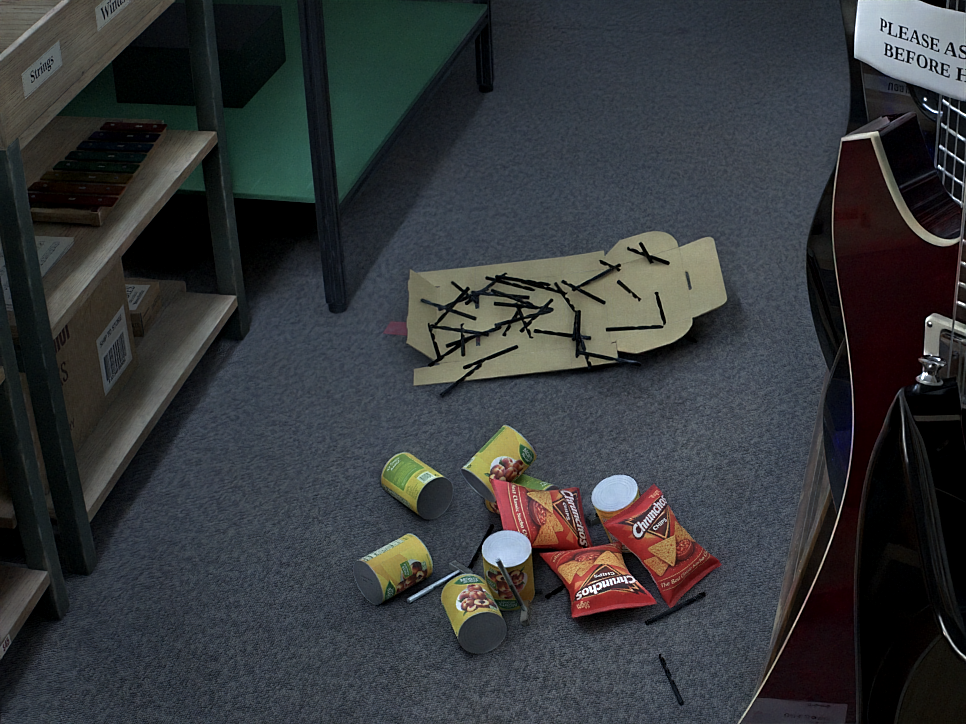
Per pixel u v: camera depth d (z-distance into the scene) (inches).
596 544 126.26
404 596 120.92
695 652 117.41
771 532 127.95
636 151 176.07
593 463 134.02
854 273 41.43
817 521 82.70
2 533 120.29
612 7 206.35
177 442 134.52
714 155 175.71
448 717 111.54
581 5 206.74
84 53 114.29
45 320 112.43
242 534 125.68
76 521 118.80
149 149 131.84
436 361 143.77
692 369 144.71
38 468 112.80
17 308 110.99
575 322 147.51
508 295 150.03
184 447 134.02
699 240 154.04
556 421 138.31
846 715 47.53
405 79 166.43
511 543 118.90
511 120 181.32
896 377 41.92
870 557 36.16
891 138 40.01
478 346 145.86
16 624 110.74
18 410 109.64
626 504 122.91
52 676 112.51
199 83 135.67
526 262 155.75
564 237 161.78
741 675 115.74
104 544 124.03
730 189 169.98
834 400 52.81
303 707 111.60
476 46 184.26
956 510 35.90
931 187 40.69
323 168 143.98
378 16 179.07
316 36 138.50
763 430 138.09
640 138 178.43
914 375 41.58
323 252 147.69
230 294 144.47
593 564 120.41
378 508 128.76
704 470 133.74
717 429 138.03
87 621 117.17
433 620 119.04
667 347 147.26
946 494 35.74
